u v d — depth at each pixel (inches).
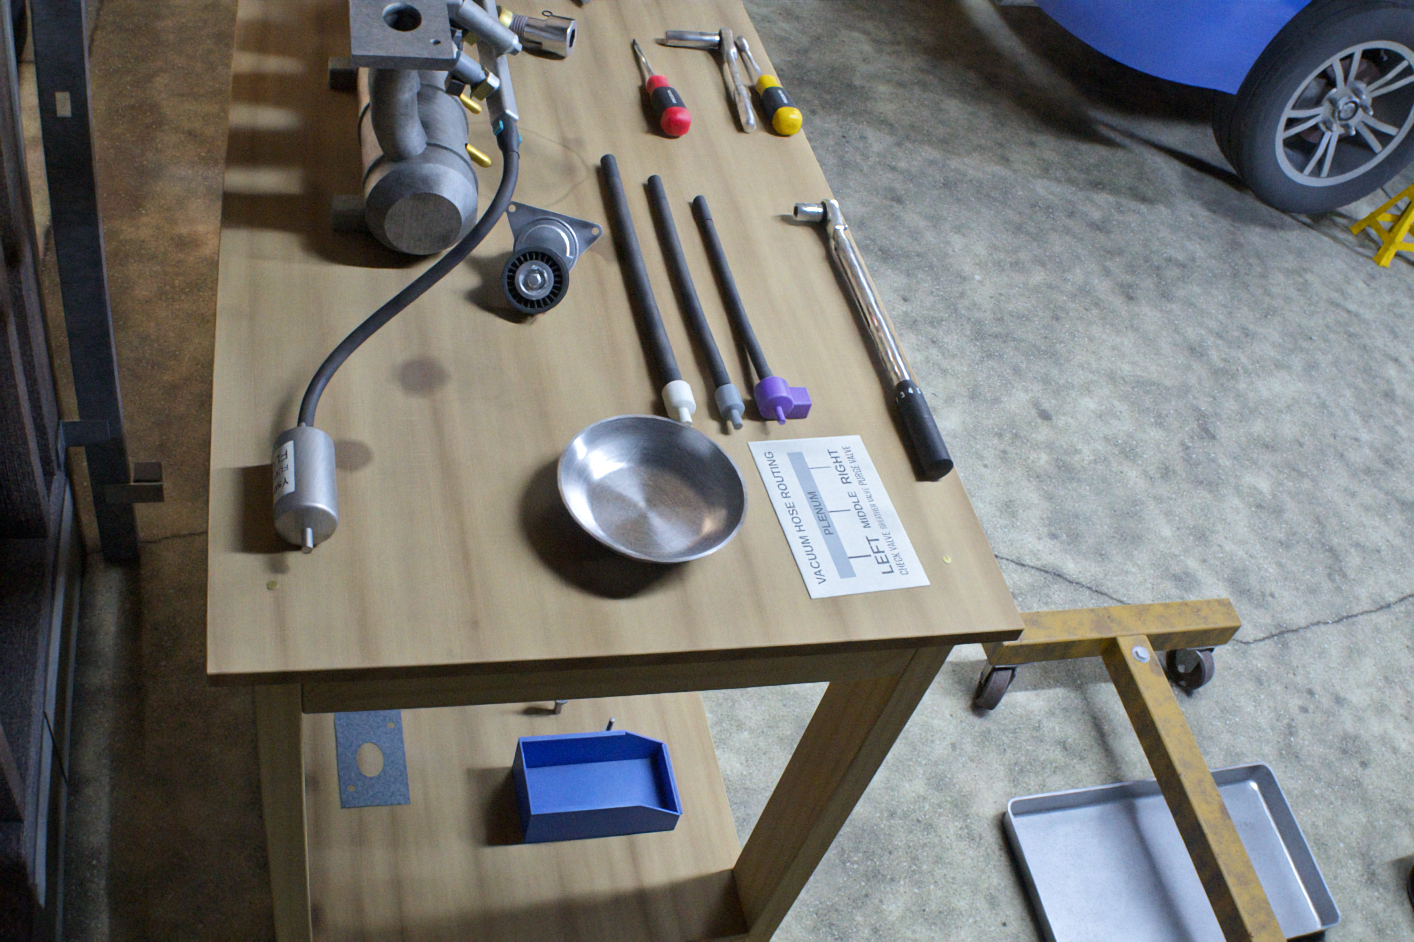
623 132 57.11
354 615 37.66
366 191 46.25
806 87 131.17
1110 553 96.56
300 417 40.71
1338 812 85.07
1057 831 79.07
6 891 51.57
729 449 45.65
